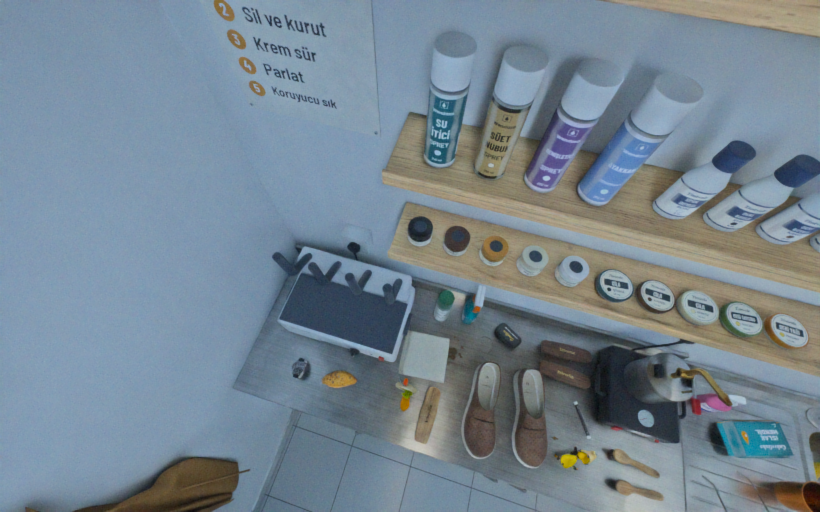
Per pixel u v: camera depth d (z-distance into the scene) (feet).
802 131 1.538
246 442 4.581
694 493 3.585
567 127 1.428
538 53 1.328
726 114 1.570
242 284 3.487
